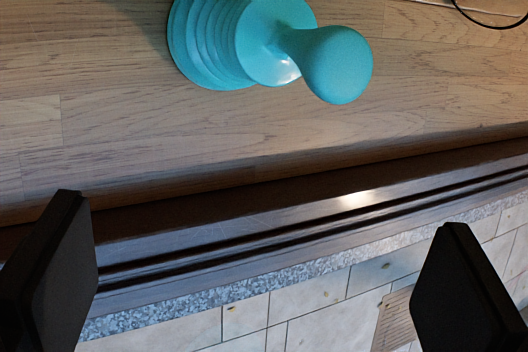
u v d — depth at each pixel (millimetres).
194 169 417
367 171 512
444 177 533
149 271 366
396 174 508
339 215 458
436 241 113
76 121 346
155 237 358
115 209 388
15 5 290
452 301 100
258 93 424
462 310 94
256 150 445
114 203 387
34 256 83
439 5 509
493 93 626
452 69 557
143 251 356
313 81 247
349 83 254
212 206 406
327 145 490
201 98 396
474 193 574
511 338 79
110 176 377
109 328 449
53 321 86
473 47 566
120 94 357
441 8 510
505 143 671
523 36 625
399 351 2434
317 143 482
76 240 100
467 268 96
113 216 376
